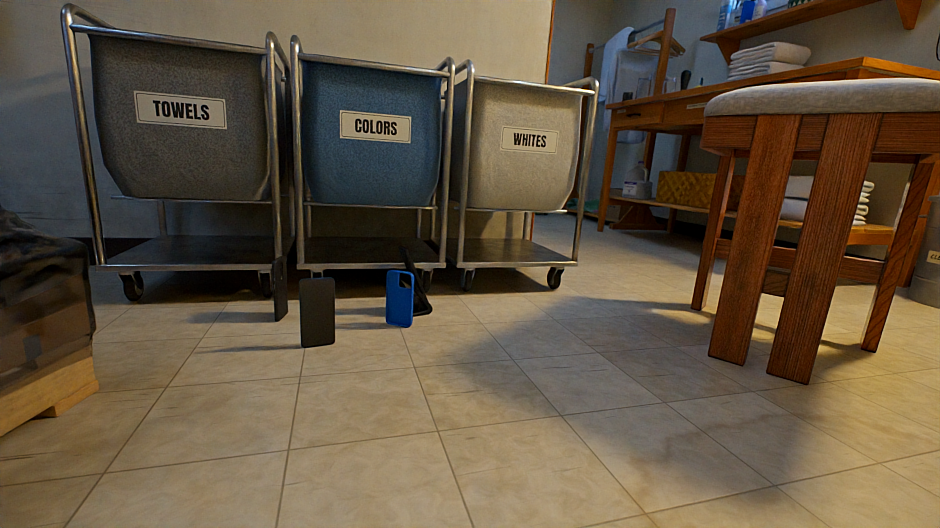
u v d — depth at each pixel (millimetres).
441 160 1669
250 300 1264
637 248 2580
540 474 624
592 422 761
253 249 1387
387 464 624
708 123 1008
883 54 2103
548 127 1388
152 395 757
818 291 916
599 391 870
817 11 2285
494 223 1919
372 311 1239
